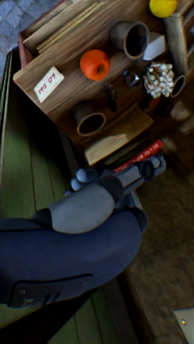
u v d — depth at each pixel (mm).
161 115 339
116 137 334
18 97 548
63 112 350
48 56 292
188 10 232
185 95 334
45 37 639
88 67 251
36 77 310
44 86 295
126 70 306
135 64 300
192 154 208
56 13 907
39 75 309
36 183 271
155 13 218
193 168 184
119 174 68
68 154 575
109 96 302
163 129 338
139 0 239
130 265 123
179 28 209
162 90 245
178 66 268
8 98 466
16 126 387
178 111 326
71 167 510
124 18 257
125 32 219
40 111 673
